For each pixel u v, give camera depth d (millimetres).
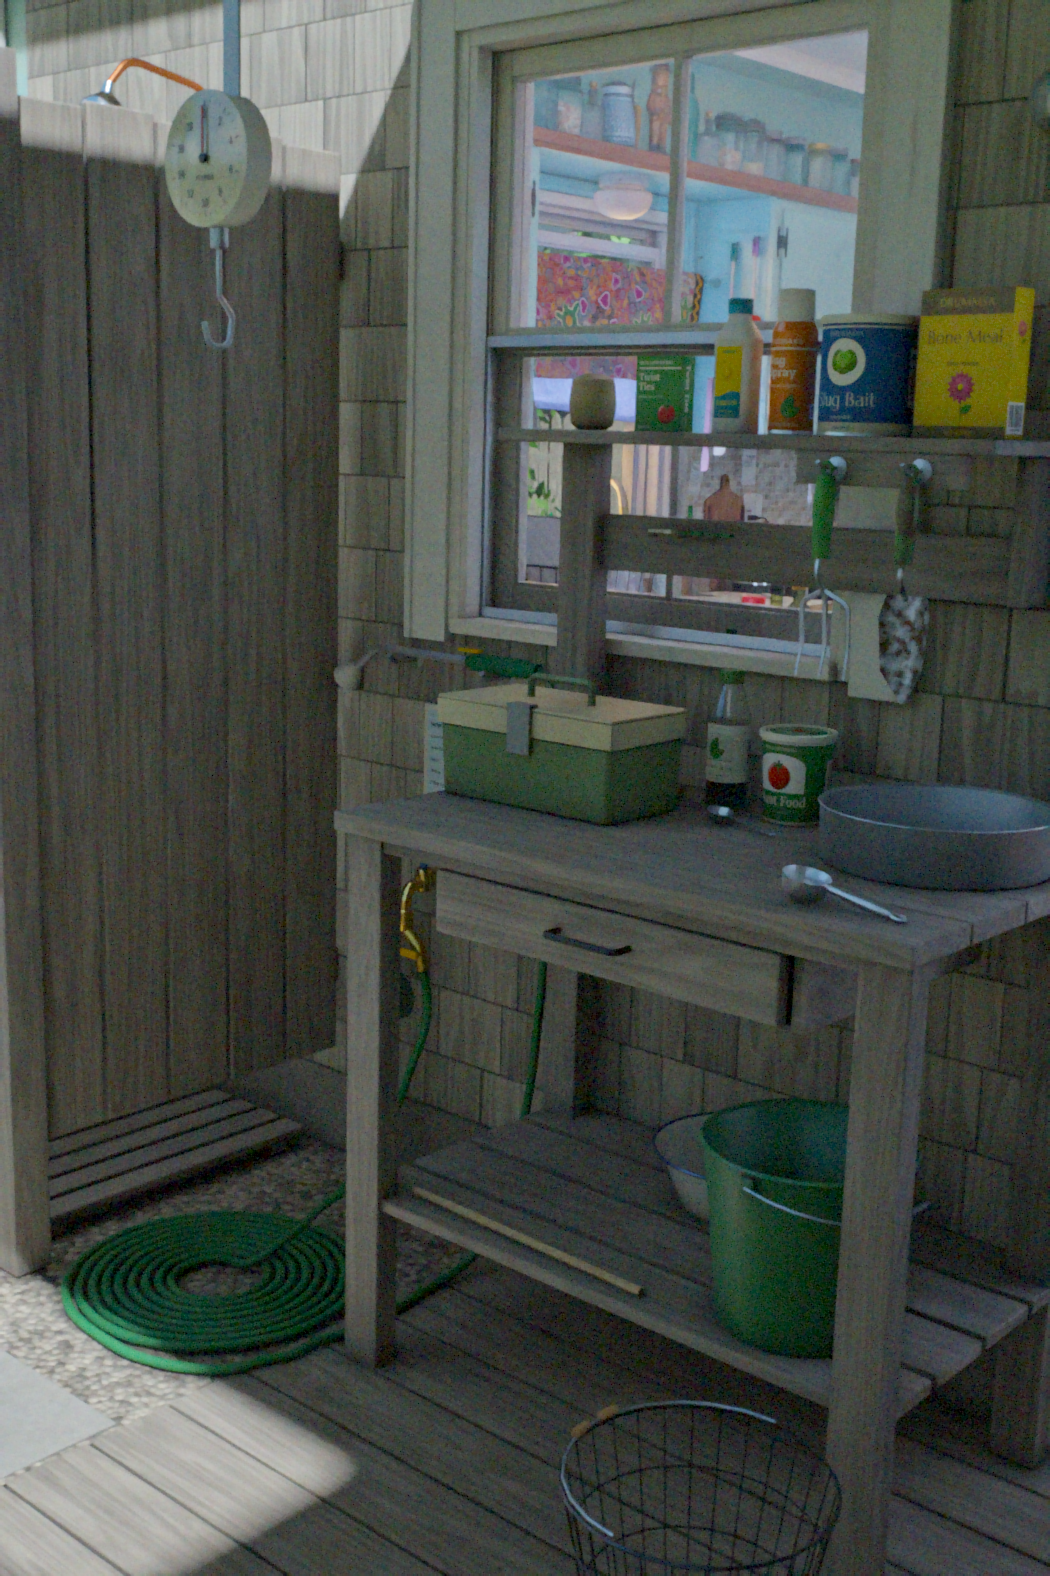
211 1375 2707
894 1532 2356
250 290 3065
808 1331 2234
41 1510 2359
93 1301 2890
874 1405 2111
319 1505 2381
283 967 3384
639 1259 2527
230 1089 3782
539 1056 3173
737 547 2666
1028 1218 2458
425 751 3256
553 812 2589
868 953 2009
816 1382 2192
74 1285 2978
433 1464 2482
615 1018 3040
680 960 2224
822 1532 1975
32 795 2866
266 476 3155
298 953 3393
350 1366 2736
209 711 3139
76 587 2892
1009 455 2219
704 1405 2222
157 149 2885
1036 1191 2444
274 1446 2516
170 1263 3025
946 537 2433
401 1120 3427
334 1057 3555
